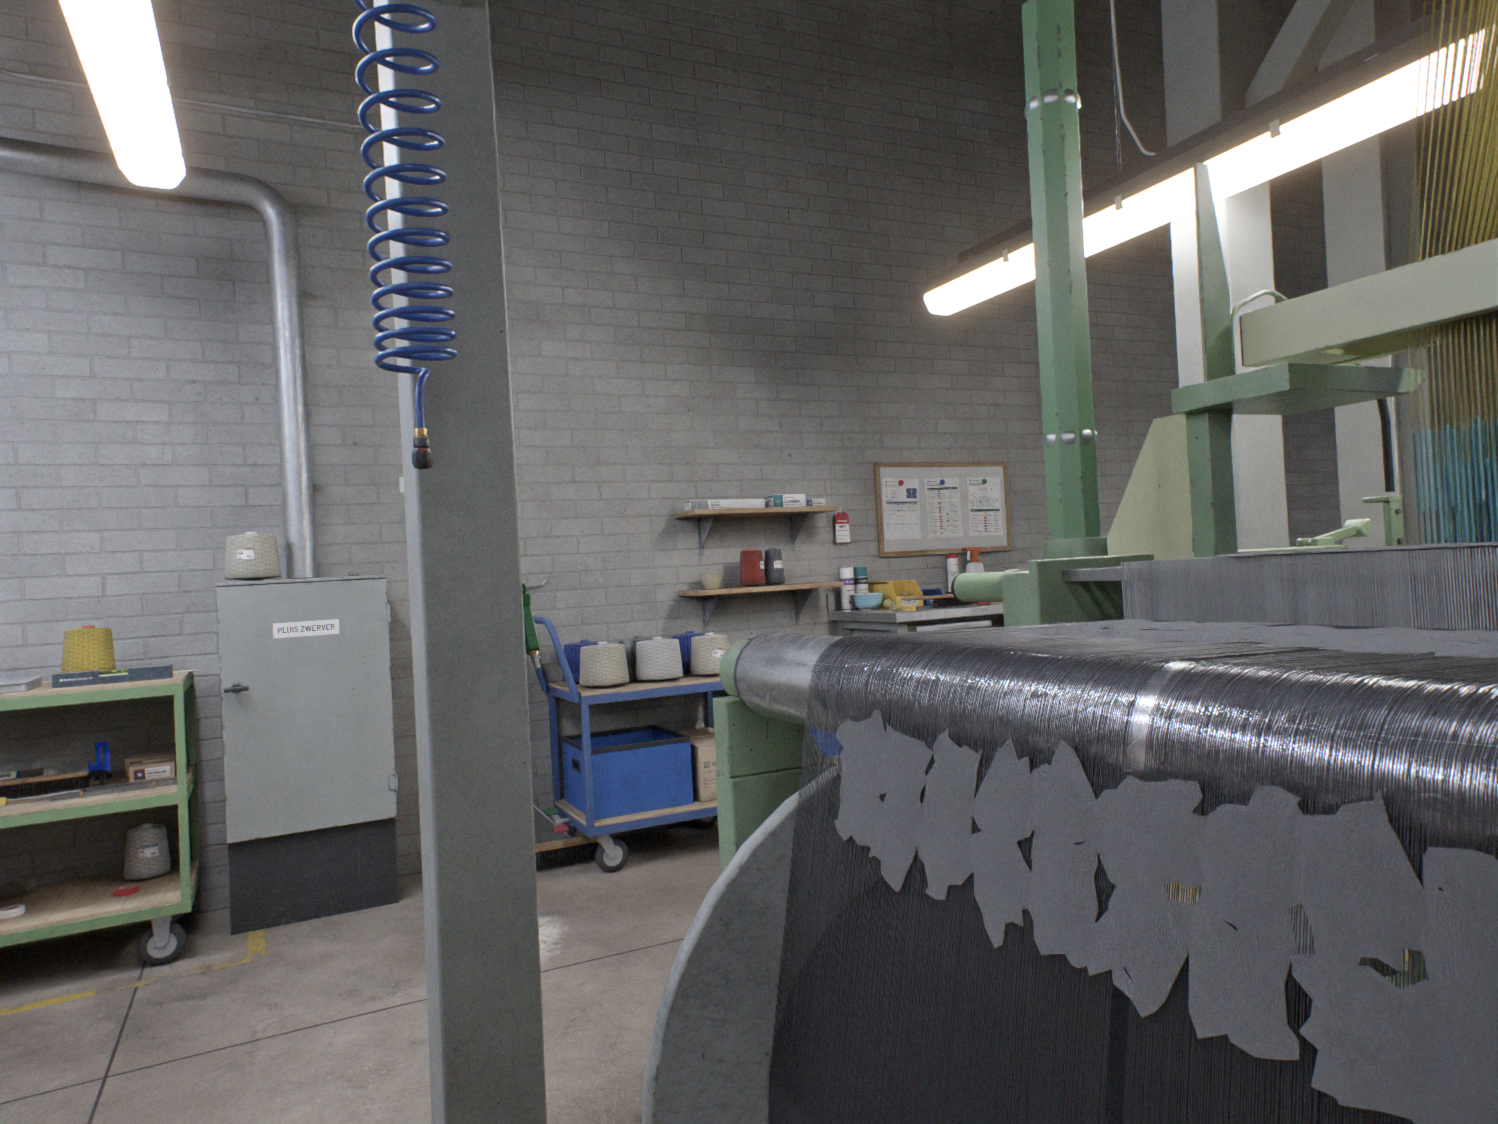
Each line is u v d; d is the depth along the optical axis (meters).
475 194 1.863
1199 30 2.777
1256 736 0.664
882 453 4.887
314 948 3.158
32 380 3.437
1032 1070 0.867
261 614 3.374
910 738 0.995
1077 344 1.931
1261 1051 0.627
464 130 1.859
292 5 3.827
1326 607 1.150
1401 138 3.985
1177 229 2.860
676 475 4.419
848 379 4.819
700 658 3.969
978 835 0.885
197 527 3.623
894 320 4.945
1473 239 1.580
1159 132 5.761
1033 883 0.817
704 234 4.519
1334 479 6.306
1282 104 2.382
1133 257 5.646
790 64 4.742
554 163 4.234
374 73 3.941
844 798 1.087
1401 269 1.636
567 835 3.887
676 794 3.871
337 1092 2.251
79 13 2.010
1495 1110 0.515
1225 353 1.900
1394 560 1.081
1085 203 2.934
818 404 4.742
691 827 4.342
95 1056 2.524
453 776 1.808
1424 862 0.559
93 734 3.472
